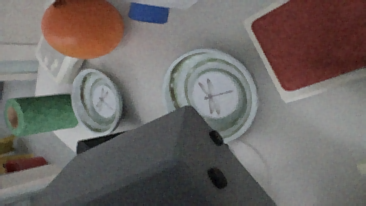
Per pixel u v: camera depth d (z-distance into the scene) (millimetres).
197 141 83
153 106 339
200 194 68
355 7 175
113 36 319
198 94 283
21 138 3056
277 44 208
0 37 1545
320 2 186
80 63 406
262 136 257
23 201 2429
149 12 246
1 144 2994
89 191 73
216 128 273
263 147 258
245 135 267
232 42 262
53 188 89
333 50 186
